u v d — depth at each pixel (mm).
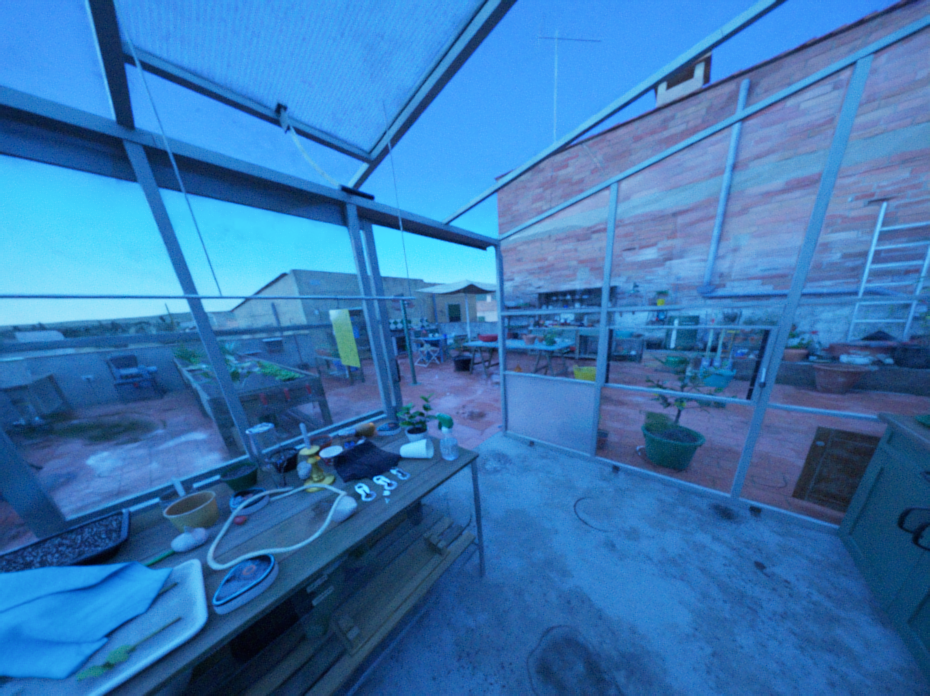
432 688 782
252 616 449
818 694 732
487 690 772
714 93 3690
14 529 1505
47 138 616
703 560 1124
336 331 716
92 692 363
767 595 980
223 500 747
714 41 702
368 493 736
